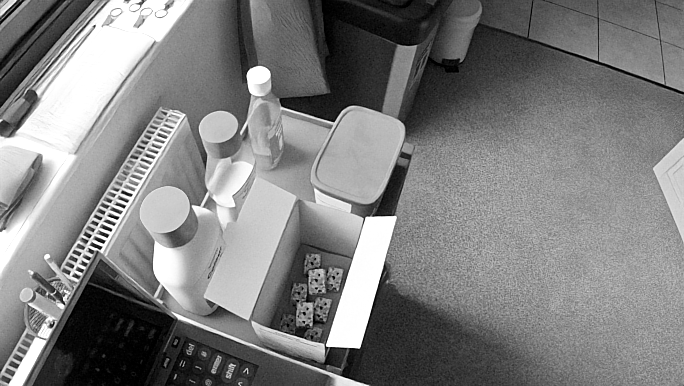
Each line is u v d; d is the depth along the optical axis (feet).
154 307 1.847
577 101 6.246
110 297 1.562
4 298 2.257
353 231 2.218
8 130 2.476
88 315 1.462
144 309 1.780
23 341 2.304
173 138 3.045
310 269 2.318
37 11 2.738
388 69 4.451
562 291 4.861
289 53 4.041
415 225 5.153
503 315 4.699
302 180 2.699
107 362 1.597
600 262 5.056
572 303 4.798
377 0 3.991
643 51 6.925
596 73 6.561
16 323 2.392
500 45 6.676
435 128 5.830
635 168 5.749
